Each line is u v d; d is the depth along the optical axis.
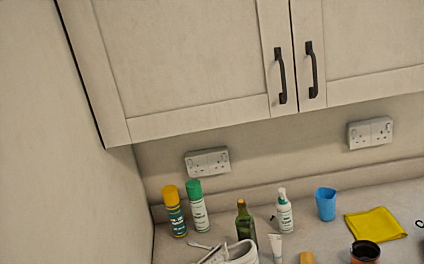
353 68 1.081
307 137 1.528
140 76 1.052
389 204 1.510
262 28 1.013
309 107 1.113
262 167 1.571
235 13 1.000
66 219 0.805
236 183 1.594
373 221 1.436
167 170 1.549
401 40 1.057
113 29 0.997
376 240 1.362
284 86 1.032
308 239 1.428
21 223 0.636
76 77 1.019
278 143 1.531
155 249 1.508
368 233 1.394
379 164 1.584
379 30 1.042
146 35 1.009
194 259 1.435
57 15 0.966
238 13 1.000
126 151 1.395
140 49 1.022
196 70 1.055
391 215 1.435
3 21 0.697
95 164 1.042
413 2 1.017
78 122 0.973
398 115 1.513
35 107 0.758
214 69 1.057
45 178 0.746
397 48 1.065
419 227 1.394
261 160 1.557
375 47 1.060
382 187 1.595
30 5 0.821
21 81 0.722
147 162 1.529
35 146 0.730
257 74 1.070
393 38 1.053
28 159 0.695
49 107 0.821
